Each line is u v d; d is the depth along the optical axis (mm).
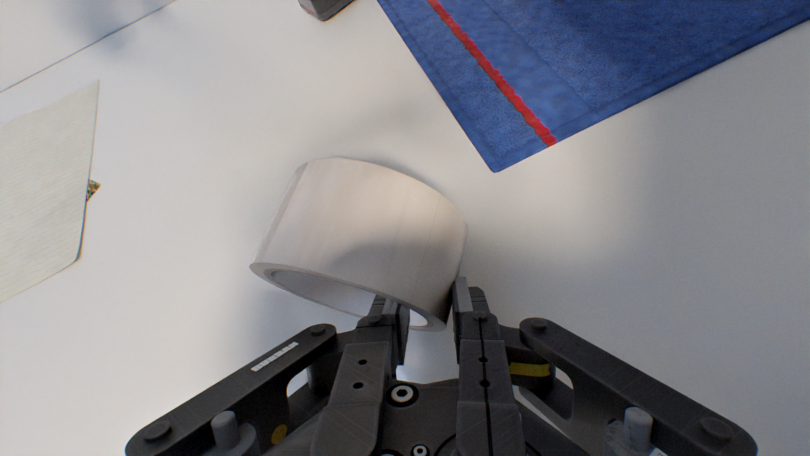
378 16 344
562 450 68
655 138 215
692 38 237
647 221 194
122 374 232
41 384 245
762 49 224
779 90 209
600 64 246
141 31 460
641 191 202
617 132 223
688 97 222
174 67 397
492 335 107
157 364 229
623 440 76
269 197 271
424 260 135
